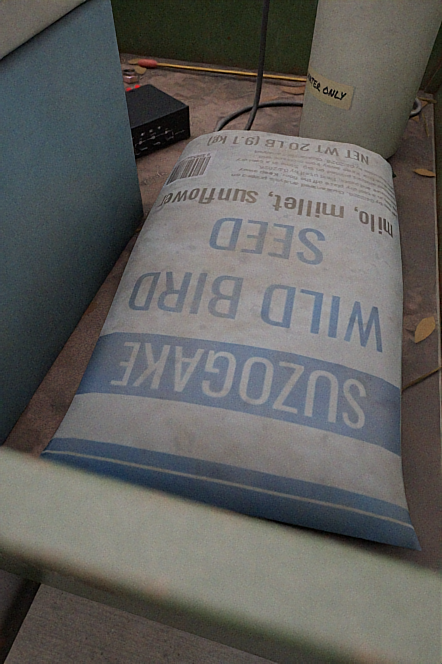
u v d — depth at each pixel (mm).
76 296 537
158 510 129
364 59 645
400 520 368
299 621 112
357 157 598
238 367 407
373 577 119
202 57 1042
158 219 539
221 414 382
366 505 365
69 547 123
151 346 429
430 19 615
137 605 300
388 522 367
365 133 726
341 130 731
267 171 565
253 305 448
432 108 922
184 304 453
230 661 710
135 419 389
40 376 497
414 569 121
